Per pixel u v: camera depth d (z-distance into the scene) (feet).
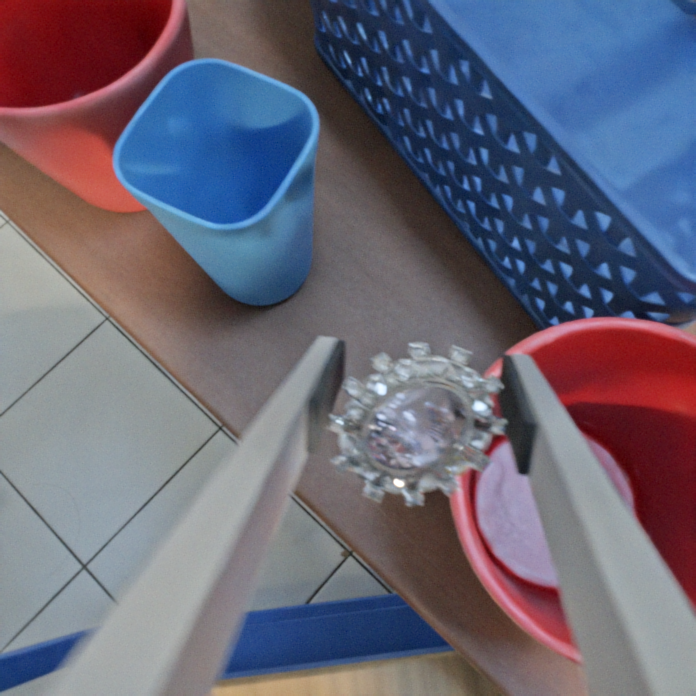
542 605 0.707
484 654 0.821
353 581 3.105
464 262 1.008
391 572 0.857
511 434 0.337
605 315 0.762
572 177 0.654
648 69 1.100
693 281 0.583
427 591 0.848
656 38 1.121
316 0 1.012
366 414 0.342
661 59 1.106
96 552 3.180
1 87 0.928
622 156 1.042
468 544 0.570
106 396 3.449
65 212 1.057
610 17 1.140
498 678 0.812
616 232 0.643
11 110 0.741
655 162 1.037
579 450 0.270
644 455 0.821
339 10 0.957
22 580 3.145
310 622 2.599
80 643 2.528
